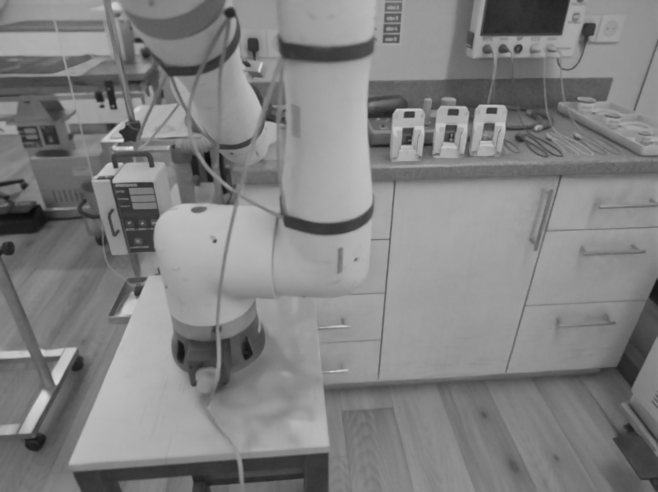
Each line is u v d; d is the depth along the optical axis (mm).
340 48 464
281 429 643
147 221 1182
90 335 1968
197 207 665
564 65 1632
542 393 1712
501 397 1696
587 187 1295
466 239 1353
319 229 579
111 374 728
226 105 701
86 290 2238
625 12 1558
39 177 2693
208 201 2039
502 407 1657
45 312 2096
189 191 1655
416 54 1574
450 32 1547
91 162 2694
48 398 1568
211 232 631
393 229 1316
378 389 1725
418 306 1468
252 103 750
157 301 885
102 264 2432
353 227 588
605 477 1433
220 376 682
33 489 1392
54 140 2625
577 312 1536
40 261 2453
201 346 685
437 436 1554
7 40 3812
